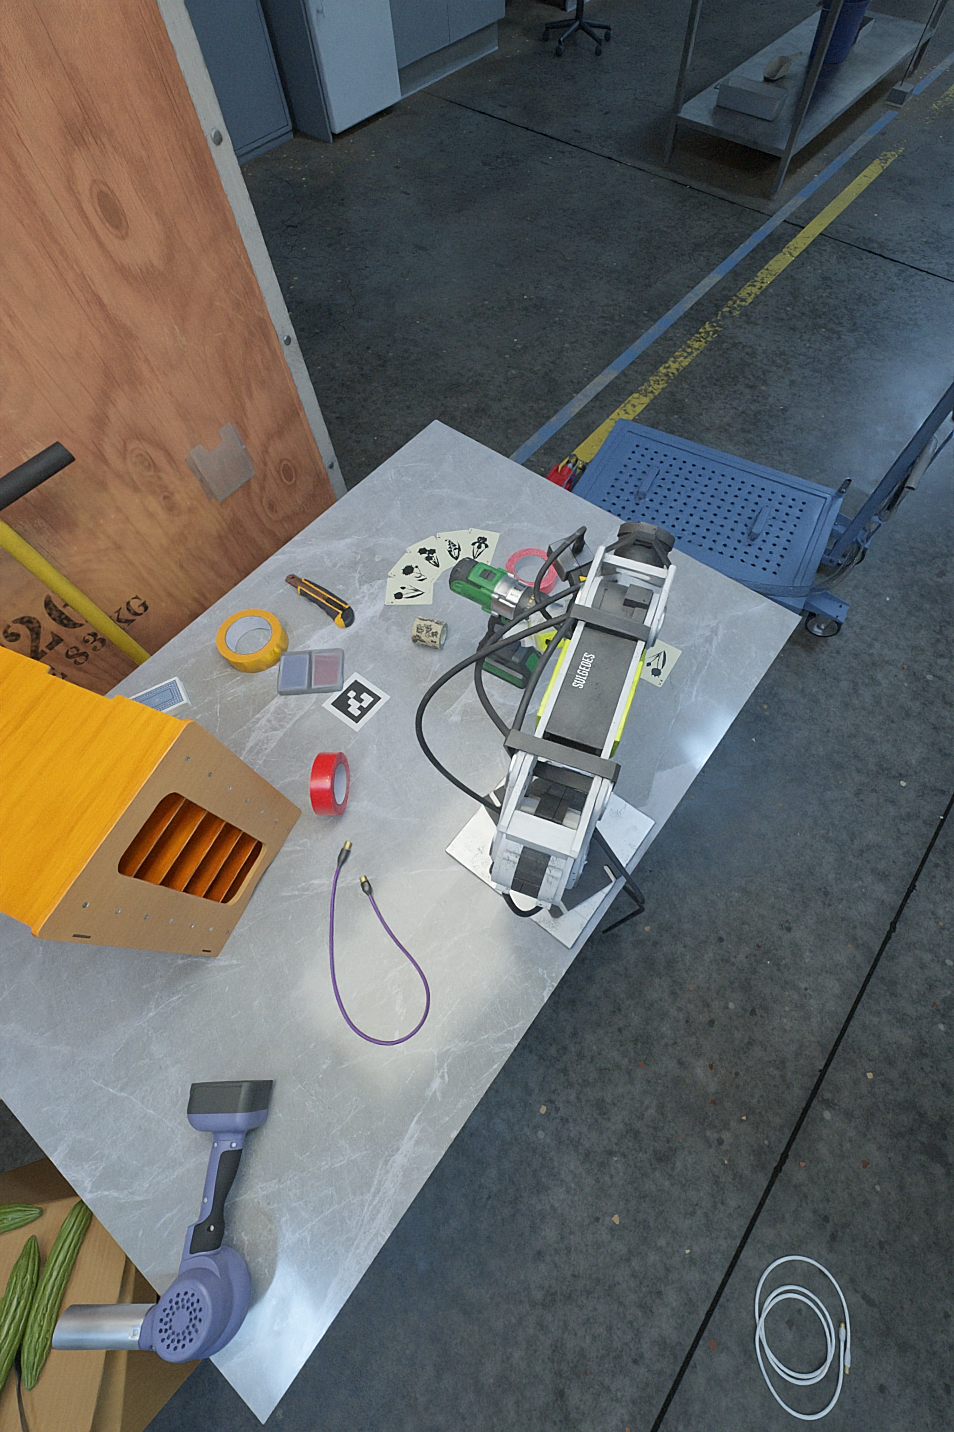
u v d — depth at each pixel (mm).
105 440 914
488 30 3760
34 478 790
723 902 1545
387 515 1173
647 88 3626
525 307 2662
